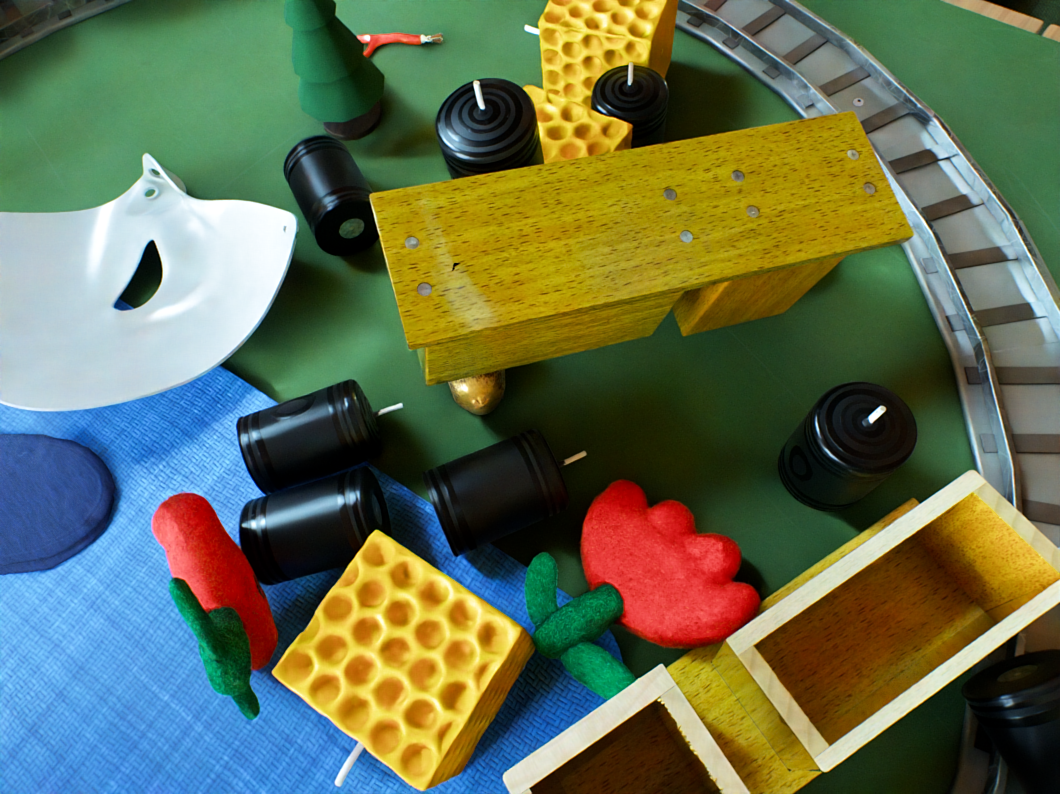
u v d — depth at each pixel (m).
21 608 0.293
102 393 0.299
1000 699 0.216
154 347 0.329
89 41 0.437
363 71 0.358
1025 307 0.302
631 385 0.310
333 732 0.263
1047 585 0.205
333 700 0.213
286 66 0.412
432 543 0.288
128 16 0.444
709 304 0.278
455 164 0.238
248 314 0.322
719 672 0.249
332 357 0.330
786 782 0.233
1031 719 0.211
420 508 0.295
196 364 0.317
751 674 0.201
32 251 0.357
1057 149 0.339
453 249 0.220
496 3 0.417
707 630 0.242
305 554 0.261
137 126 0.404
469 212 0.225
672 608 0.243
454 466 0.267
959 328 0.301
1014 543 0.210
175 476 0.311
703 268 0.229
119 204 0.371
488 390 0.285
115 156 0.396
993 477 0.276
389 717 0.208
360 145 0.382
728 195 0.239
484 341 0.239
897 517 0.265
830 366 0.305
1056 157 0.337
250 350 0.336
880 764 0.244
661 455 0.296
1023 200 0.329
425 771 0.202
